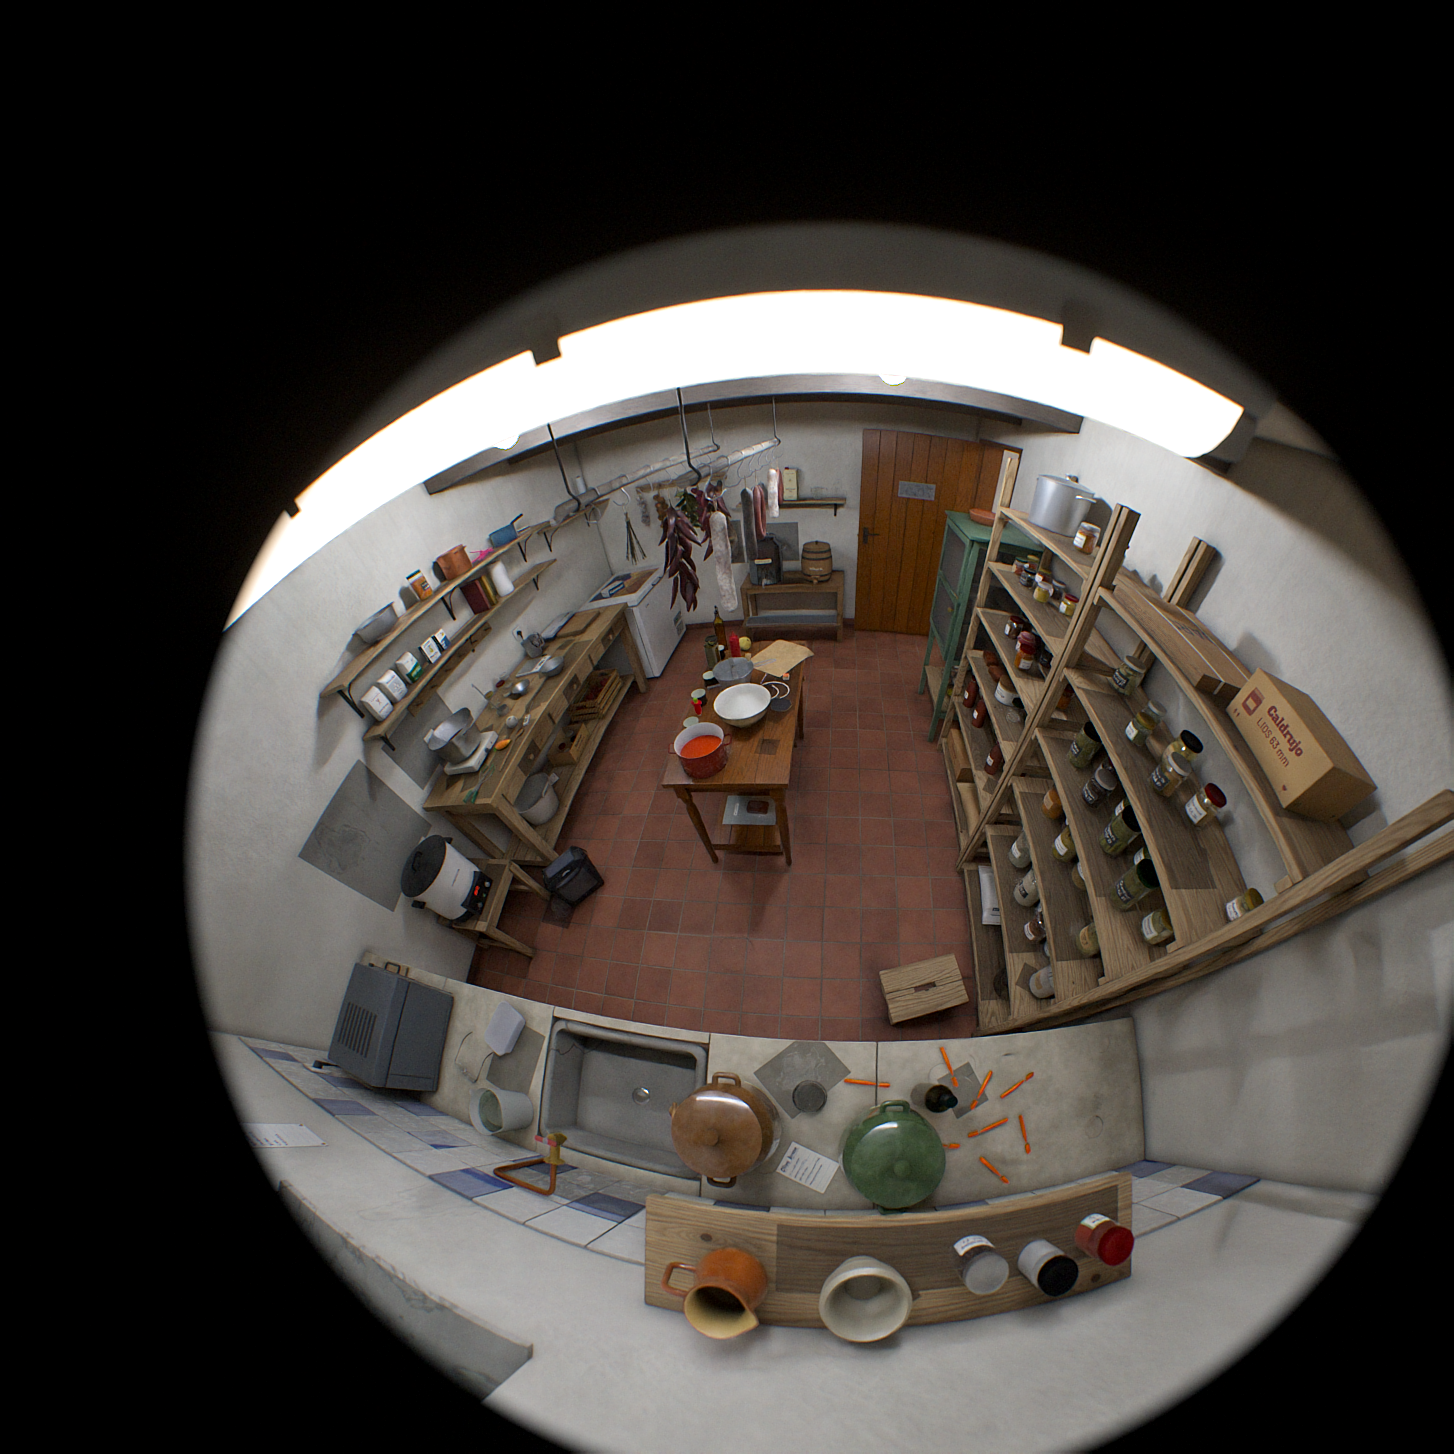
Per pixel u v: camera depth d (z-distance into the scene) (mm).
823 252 67
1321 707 434
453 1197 426
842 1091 1019
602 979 1960
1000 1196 836
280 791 693
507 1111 790
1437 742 212
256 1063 413
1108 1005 1183
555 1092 981
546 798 2136
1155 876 824
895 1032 1872
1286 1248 222
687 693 3146
